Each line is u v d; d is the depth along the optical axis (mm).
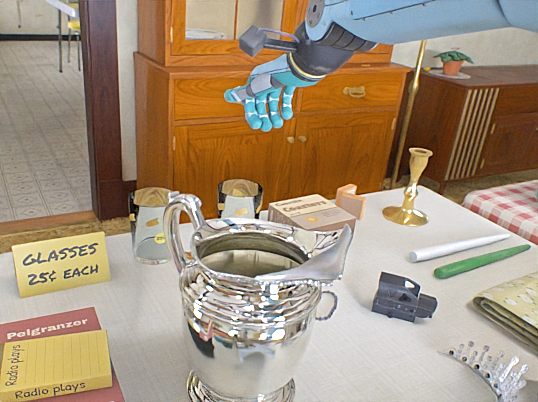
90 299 713
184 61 1947
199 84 1913
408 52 2895
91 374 495
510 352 677
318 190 2423
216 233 539
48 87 4668
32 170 2936
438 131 2760
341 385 601
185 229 915
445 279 829
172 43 1896
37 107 4073
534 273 803
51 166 3010
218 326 469
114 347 631
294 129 2203
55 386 484
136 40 2180
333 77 2180
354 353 653
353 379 611
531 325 687
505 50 3253
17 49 6209
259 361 482
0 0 6390
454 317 738
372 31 506
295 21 2092
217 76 1915
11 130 3531
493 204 1127
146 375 593
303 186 2375
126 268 789
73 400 486
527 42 3315
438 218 1036
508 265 885
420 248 916
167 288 750
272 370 494
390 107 2403
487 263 870
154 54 2006
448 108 2680
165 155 2012
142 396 564
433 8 415
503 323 719
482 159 2879
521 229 1065
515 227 1076
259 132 2128
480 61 3192
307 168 2337
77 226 2391
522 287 754
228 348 476
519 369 649
